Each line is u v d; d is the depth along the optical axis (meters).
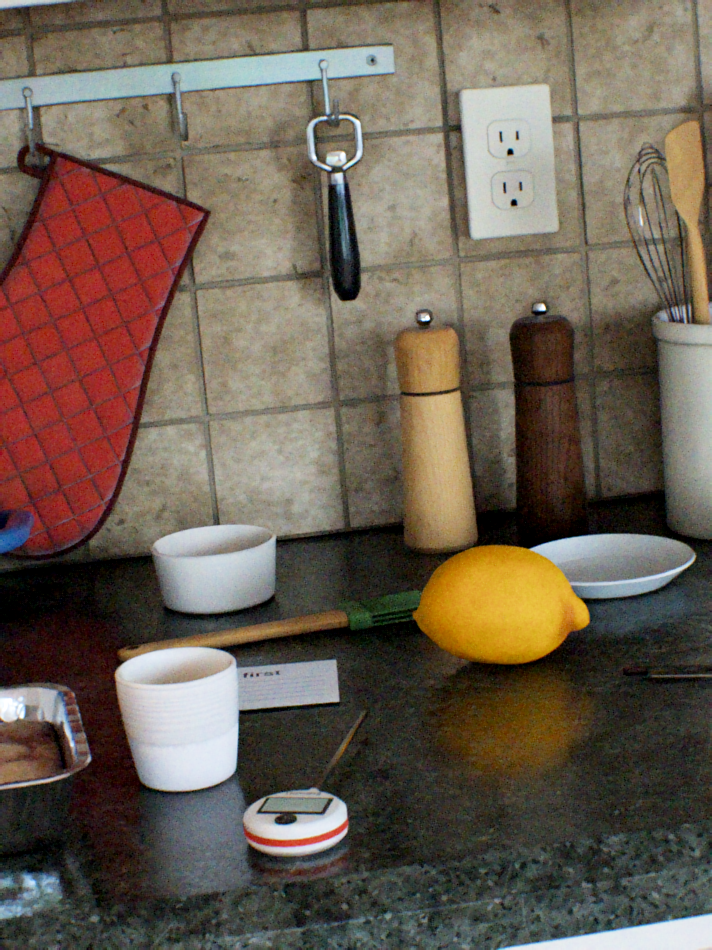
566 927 0.863
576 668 1.121
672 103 1.453
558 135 1.444
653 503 1.495
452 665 1.146
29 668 1.209
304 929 0.842
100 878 0.880
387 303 1.451
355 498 1.479
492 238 1.452
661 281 1.481
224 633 1.219
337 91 1.410
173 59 1.387
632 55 1.441
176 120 1.399
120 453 1.400
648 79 1.446
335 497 1.476
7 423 1.377
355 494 1.478
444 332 1.377
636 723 1.022
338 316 1.447
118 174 1.364
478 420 1.481
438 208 1.442
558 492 1.395
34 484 1.390
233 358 1.440
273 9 1.393
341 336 1.450
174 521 1.459
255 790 0.975
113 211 1.358
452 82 1.422
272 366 1.446
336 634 1.228
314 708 1.091
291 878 0.864
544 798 0.932
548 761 0.980
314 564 1.401
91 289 1.367
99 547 1.454
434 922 0.851
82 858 0.905
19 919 0.843
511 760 0.986
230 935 0.838
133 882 0.873
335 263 1.396
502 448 1.488
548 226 1.439
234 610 1.295
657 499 1.506
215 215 1.415
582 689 1.084
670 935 0.908
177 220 1.367
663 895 0.867
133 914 0.846
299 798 0.916
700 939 0.909
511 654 1.113
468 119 1.413
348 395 1.461
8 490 1.388
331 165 1.388
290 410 1.458
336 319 1.447
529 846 0.877
